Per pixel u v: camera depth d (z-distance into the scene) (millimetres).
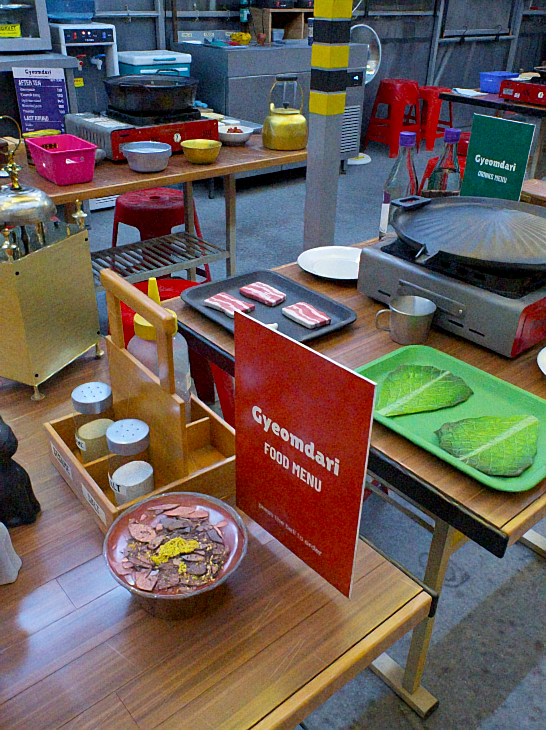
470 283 912
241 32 4253
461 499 659
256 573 569
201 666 491
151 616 528
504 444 731
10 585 551
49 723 450
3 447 561
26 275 717
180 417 571
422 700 1229
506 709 1245
